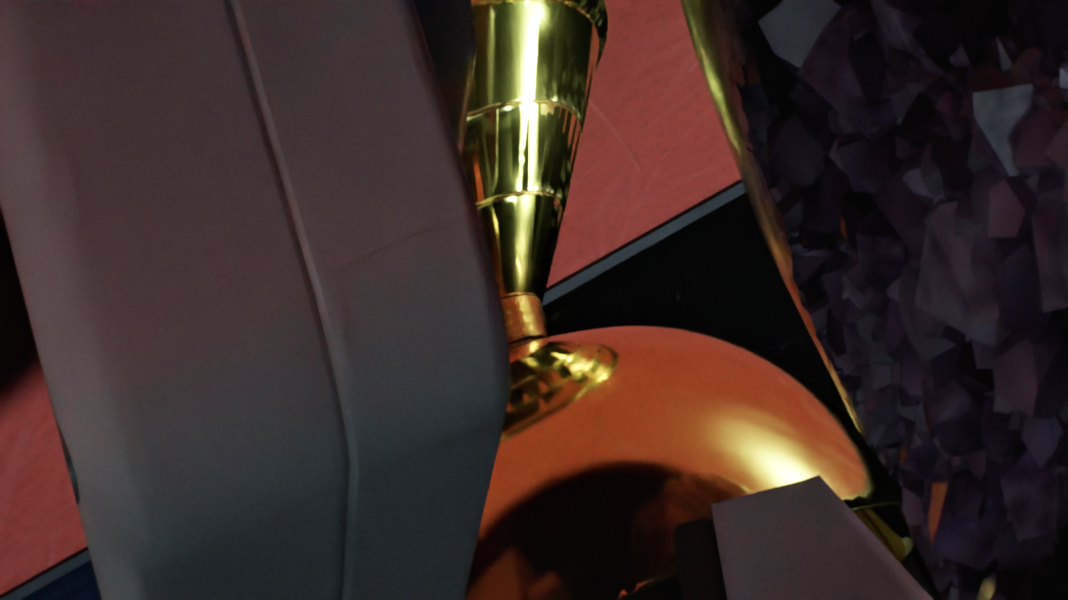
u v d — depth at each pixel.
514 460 0.241
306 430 0.150
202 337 0.148
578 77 0.283
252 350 0.148
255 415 0.148
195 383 0.147
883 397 0.193
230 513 0.151
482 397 0.155
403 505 0.166
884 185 0.179
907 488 0.201
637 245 0.371
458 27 0.182
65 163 0.150
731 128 0.201
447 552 0.182
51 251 0.149
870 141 0.185
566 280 0.370
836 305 0.191
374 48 0.155
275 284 0.149
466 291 0.151
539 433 0.243
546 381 0.250
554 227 0.283
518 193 0.275
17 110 0.151
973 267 0.171
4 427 0.320
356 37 0.155
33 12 0.153
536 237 0.279
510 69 0.272
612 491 0.236
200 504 0.149
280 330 0.149
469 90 0.190
